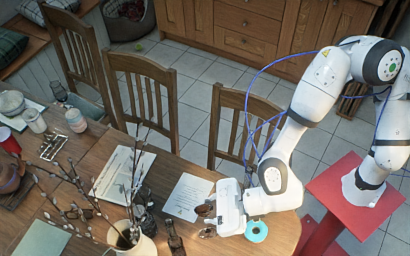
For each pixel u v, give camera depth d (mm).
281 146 910
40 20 2075
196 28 2490
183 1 2311
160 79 1317
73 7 2181
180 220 1208
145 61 1279
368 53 643
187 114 2411
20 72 2058
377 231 2059
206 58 2692
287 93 2534
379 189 1146
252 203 902
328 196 1226
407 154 867
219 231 923
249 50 2446
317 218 2083
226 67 2646
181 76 2589
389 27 2123
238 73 2617
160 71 1268
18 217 1203
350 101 2313
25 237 1165
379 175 1032
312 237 1694
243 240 1183
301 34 2110
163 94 2499
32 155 1323
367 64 650
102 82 1629
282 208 899
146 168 1290
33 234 1171
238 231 919
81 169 1294
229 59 2692
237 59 2649
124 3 2755
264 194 890
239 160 1522
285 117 1169
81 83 2554
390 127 837
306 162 2257
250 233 1155
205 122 2381
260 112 1247
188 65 2649
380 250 2007
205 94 2503
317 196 1225
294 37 2156
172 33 2643
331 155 2290
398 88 745
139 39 2799
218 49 2647
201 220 1210
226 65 2657
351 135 2377
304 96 720
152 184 1268
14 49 1973
